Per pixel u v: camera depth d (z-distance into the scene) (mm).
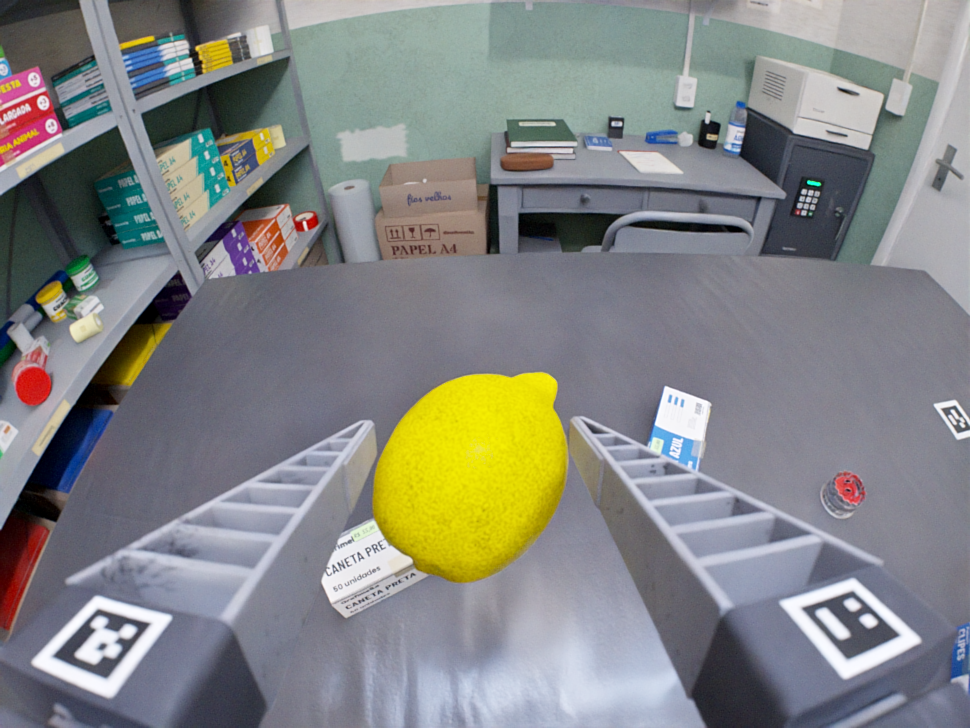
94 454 509
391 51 1335
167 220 812
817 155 1128
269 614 68
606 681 319
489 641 354
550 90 1436
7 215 637
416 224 1511
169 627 51
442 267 799
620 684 315
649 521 91
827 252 1386
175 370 635
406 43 1316
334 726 294
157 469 494
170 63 768
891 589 51
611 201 1258
